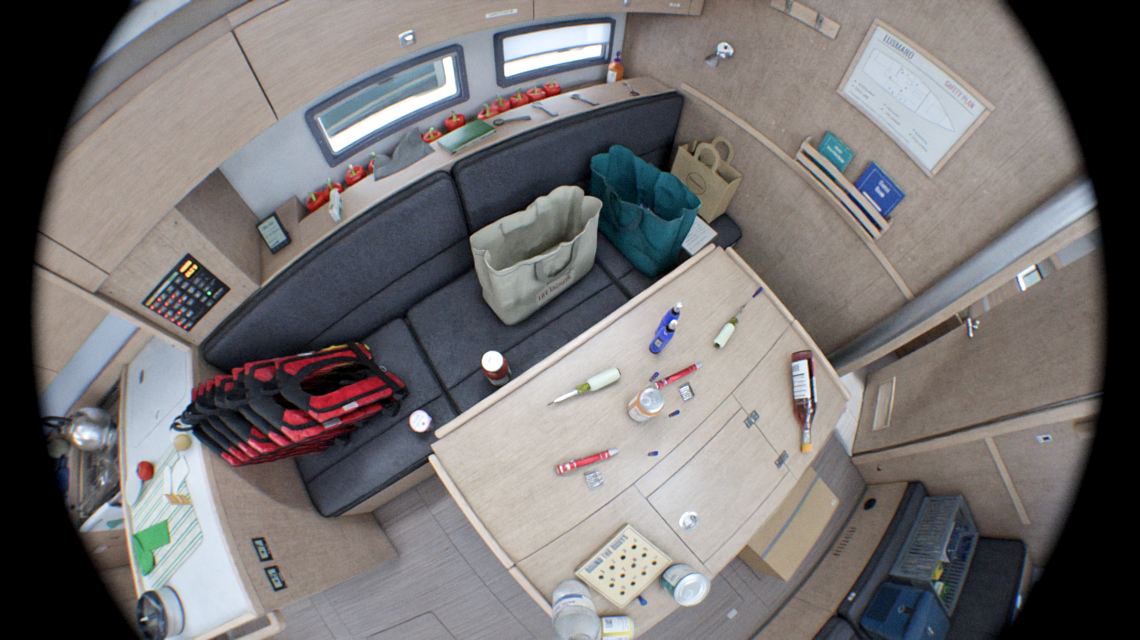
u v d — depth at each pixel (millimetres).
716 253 1040
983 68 234
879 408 1335
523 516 688
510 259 1207
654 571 612
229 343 673
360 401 841
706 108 1212
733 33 841
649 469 749
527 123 1068
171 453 434
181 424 472
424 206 940
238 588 335
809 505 1031
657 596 597
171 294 450
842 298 1124
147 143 223
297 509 736
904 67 423
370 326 1139
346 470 904
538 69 1215
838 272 1089
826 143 822
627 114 1155
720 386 846
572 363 860
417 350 1130
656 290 951
